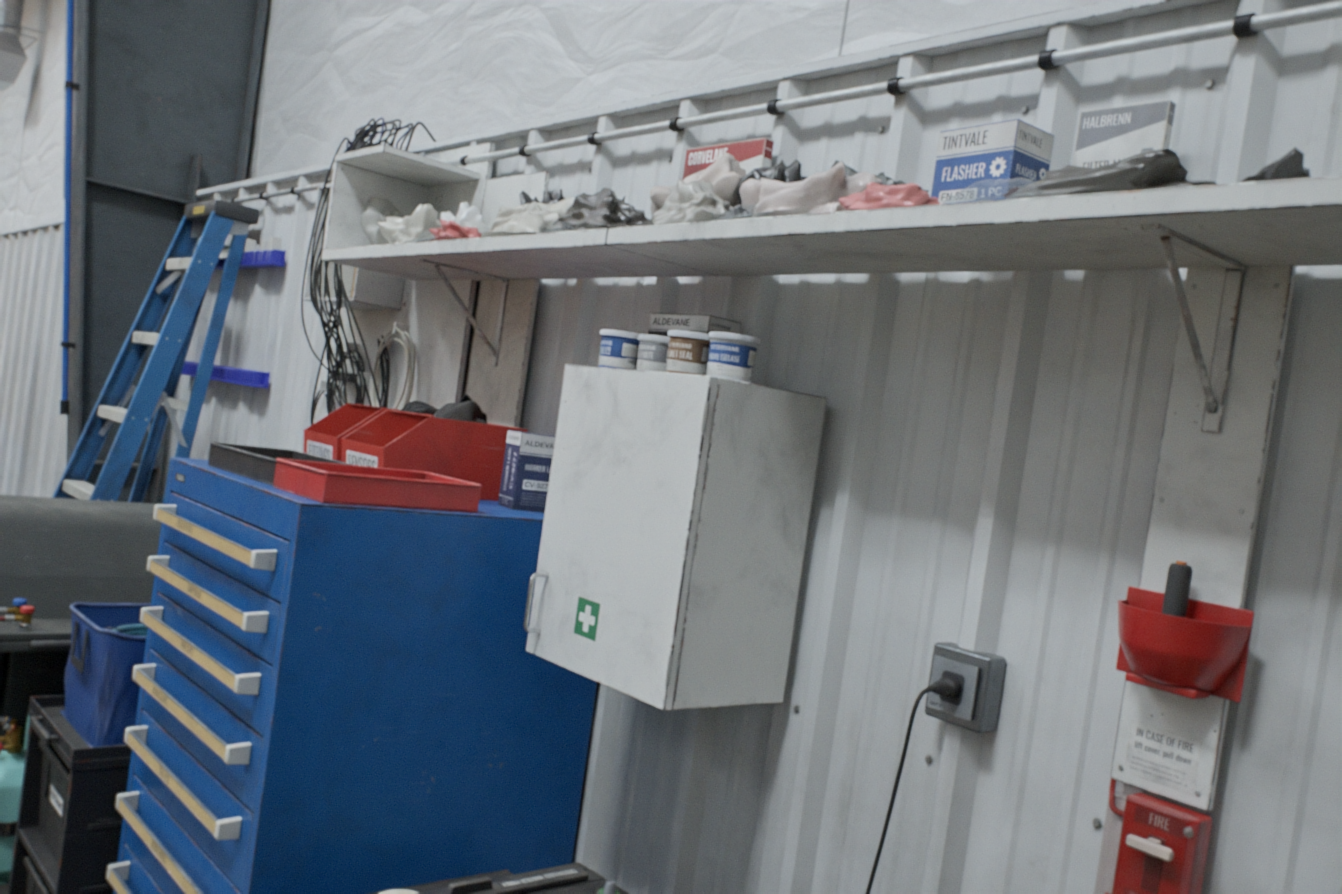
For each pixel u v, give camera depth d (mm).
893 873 1921
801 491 2076
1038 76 1849
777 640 2079
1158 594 1576
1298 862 1456
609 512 2072
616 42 3058
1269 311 1503
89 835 2627
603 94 3090
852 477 2034
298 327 4044
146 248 4912
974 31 1911
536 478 2503
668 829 2354
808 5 2524
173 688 2438
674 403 1963
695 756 2277
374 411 2877
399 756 2209
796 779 2067
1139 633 1509
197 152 5003
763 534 2024
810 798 2049
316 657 2075
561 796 2480
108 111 4757
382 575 2143
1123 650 1562
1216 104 1624
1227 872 1520
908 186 1642
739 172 2166
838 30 2461
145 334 4267
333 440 2629
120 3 4740
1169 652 1480
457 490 2248
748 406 1964
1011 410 1802
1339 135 1497
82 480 4389
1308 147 1525
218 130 5050
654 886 2370
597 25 3134
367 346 3513
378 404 3351
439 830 2287
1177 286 1434
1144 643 1503
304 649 2059
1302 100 1536
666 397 1980
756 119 2343
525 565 2351
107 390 4392
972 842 1814
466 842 2333
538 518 2365
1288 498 1504
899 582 1968
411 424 2702
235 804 2126
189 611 2427
